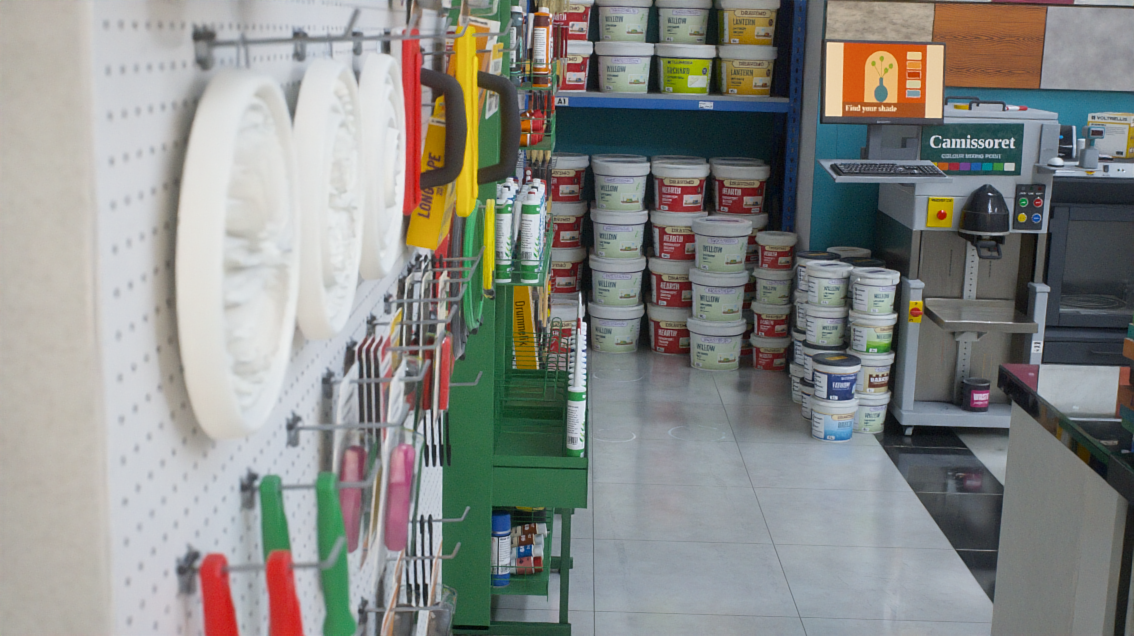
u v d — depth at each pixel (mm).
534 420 4266
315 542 1448
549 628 3884
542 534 4209
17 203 771
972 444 5929
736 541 4716
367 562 1818
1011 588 2751
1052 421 2481
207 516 1019
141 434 859
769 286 7028
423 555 2084
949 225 5885
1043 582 2565
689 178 7232
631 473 5415
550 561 4158
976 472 5544
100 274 780
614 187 7249
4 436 798
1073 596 2409
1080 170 5646
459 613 3878
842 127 6683
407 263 2149
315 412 1428
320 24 1397
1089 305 6372
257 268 950
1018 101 6649
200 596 1006
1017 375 2751
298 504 1354
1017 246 6011
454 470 3796
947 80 6605
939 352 6108
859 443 5899
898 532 4844
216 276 867
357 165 1415
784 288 7036
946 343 6099
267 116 1017
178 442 940
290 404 1303
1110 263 6713
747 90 7144
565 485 3825
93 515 807
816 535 4794
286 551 959
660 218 7300
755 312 7108
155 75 867
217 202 867
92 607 818
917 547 4705
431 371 2080
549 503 3836
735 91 7164
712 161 7593
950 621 4112
